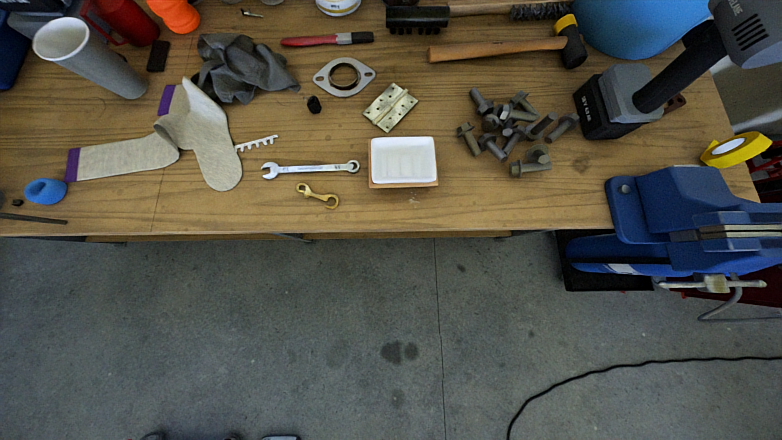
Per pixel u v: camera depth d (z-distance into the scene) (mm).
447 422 1073
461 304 1188
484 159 439
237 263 1236
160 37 505
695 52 298
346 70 485
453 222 412
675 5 390
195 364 1129
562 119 439
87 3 413
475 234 1098
